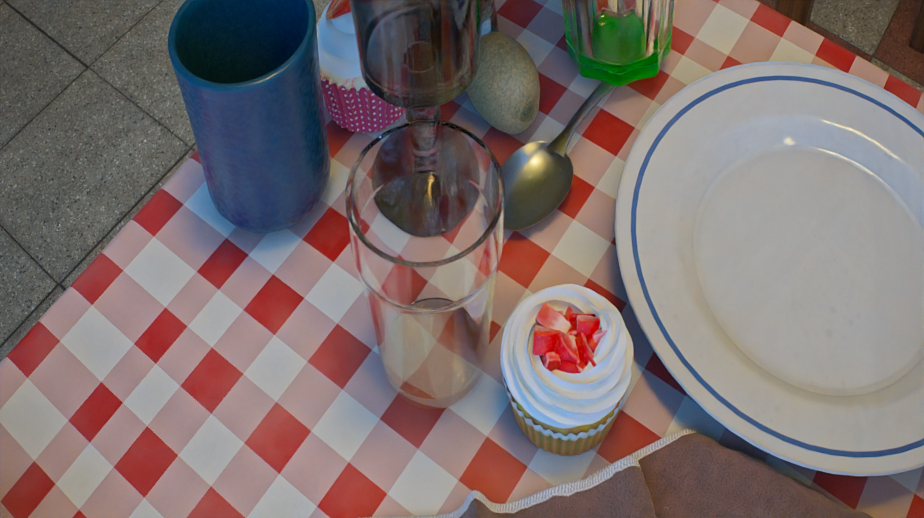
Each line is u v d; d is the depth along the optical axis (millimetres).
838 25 1804
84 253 1535
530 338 470
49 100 1727
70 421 496
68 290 543
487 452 485
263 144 502
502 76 566
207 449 488
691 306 508
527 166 582
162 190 582
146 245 559
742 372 486
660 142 567
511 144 596
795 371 497
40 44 1812
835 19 1813
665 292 512
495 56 569
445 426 494
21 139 1676
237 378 510
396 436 491
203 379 510
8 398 504
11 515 467
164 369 513
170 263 551
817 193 562
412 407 500
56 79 1757
